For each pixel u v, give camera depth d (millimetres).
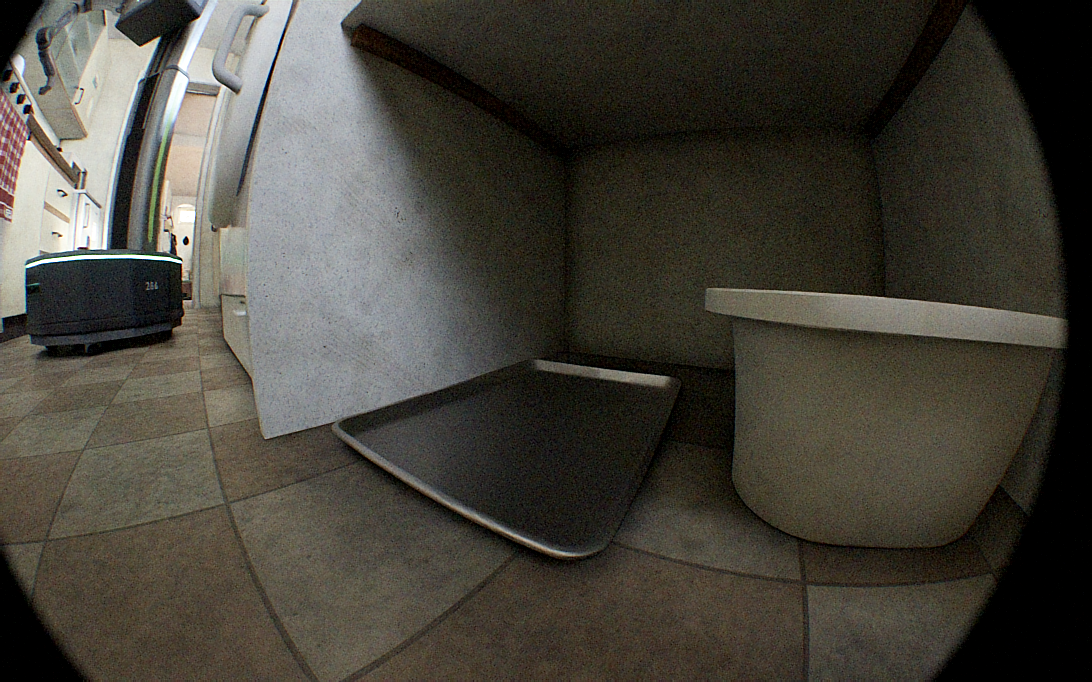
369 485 199
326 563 121
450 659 79
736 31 220
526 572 131
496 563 137
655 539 146
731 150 461
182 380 346
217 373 408
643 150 563
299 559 118
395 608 102
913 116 146
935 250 163
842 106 261
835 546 94
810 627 57
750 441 153
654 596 106
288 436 252
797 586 82
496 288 502
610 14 247
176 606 56
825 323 89
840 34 145
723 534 137
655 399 377
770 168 422
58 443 91
